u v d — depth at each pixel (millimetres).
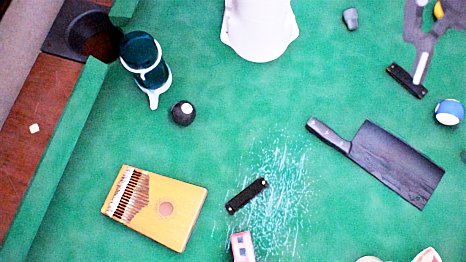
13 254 684
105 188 759
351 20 838
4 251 685
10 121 756
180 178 764
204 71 831
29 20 1749
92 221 741
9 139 745
